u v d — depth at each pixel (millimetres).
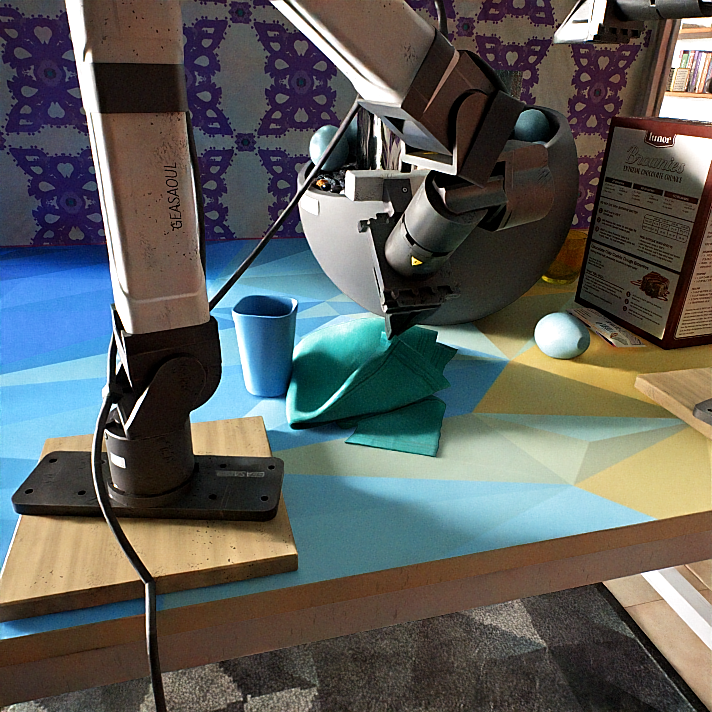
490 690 1346
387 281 562
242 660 1391
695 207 746
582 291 959
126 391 466
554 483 538
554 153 730
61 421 601
